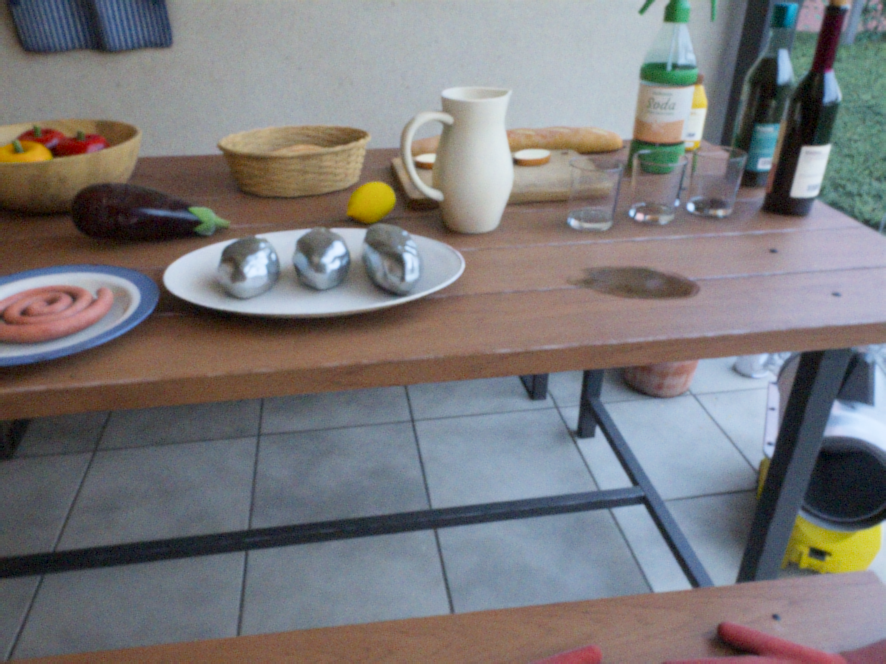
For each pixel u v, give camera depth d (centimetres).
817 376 90.7
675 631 81.2
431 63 186.8
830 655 75.9
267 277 83.5
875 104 544.0
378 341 77.8
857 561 138.8
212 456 178.6
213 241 102.5
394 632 80.9
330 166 118.7
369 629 81.2
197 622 135.7
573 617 82.8
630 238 104.7
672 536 138.0
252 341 77.6
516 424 191.0
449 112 98.2
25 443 182.6
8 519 159.0
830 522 135.1
